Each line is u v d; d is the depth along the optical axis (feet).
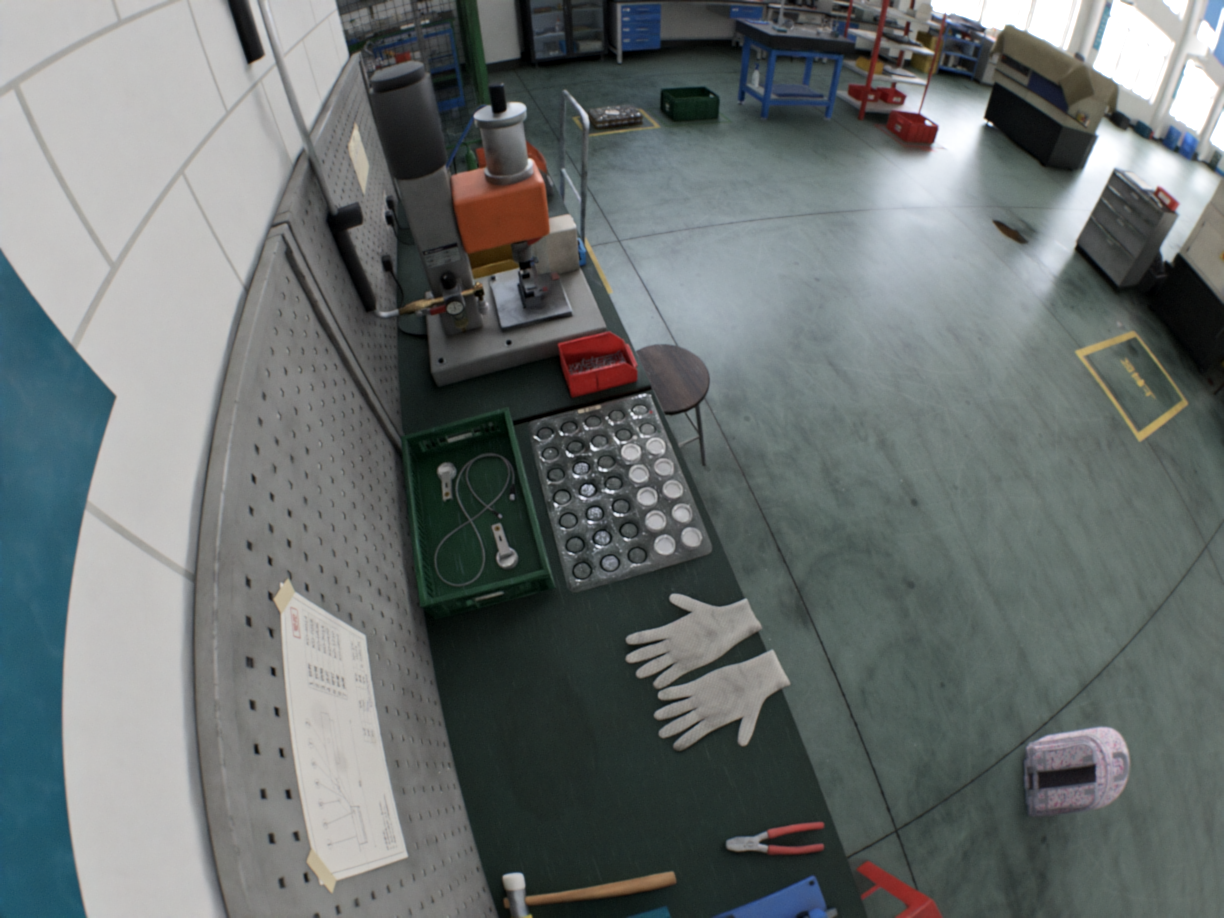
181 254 1.327
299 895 0.868
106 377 0.915
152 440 1.093
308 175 2.446
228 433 1.361
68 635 0.620
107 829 0.495
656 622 3.049
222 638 1.046
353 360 2.837
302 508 1.822
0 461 0.521
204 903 0.627
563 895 2.110
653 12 14.613
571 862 2.278
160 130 1.132
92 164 0.803
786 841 2.288
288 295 2.072
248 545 1.511
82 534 0.746
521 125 2.960
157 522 1.047
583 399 3.979
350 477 2.469
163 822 0.660
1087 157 13.752
